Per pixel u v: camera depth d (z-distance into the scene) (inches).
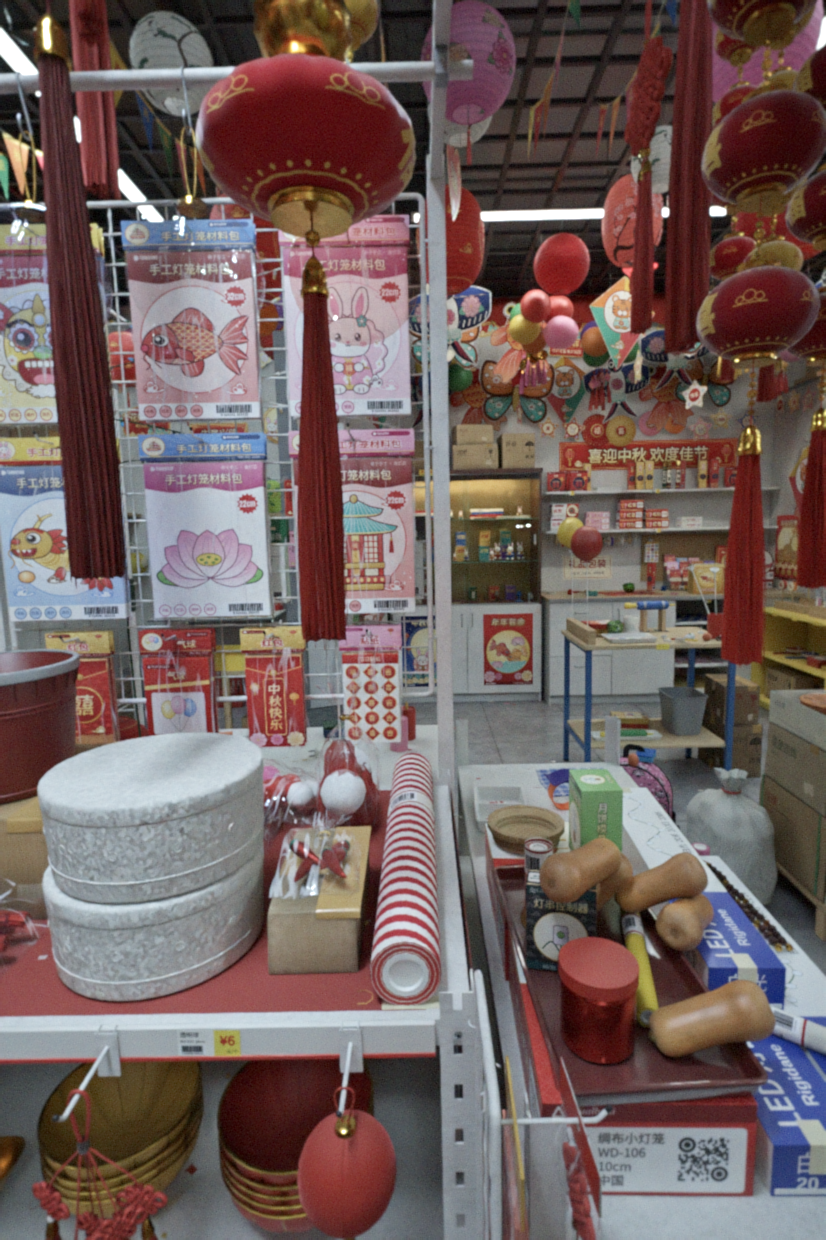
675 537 218.47
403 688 207.77
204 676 47.02
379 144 21.14
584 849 33.13
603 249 175.90
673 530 210.88
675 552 219.15
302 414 24.00
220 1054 25.16
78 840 25.48
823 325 47.68
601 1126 26.38
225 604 46.41
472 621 203.35
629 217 124.80
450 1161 25.92
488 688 207.60
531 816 50.50
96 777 28.10
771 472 215.96
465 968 28.05
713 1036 27.44
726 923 36.98
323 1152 22.44
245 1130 33.92
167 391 44.35
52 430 59.88
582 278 138.09
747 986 27.94
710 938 35.67
